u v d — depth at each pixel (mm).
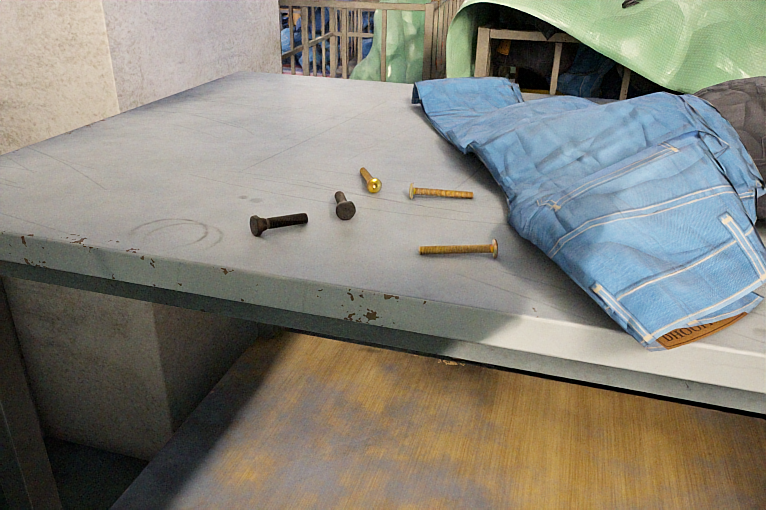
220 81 1137
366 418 1178
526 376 1301
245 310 553
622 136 604
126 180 667
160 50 1072
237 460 1077
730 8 1046
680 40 1070
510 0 1059
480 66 1205
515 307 448
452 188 664
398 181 680
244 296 501
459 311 452
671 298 411
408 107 986
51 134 1053
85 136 809
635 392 1582
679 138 518
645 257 433
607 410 1211
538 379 1293
